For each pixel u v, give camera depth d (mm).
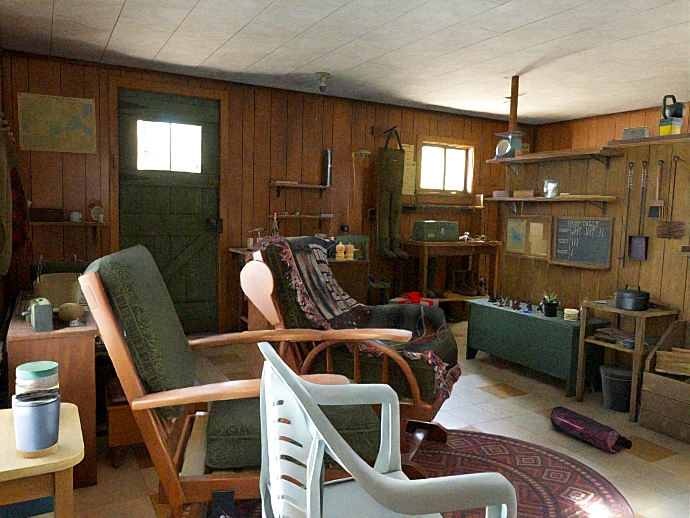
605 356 3479
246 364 3828
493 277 5596
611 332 3233
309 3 2776
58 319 2234
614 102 4950
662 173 3137
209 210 4616
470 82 4354
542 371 3510
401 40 3334
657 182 3117
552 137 6129
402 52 3586
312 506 898
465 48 3456
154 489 2119
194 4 2838
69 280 2833
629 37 3151
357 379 2223
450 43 3365
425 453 2497
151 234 4391
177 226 4483
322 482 927
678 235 2999
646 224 3226
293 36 3318
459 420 2916
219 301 4700
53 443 1112
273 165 4834
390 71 4085
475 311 4046
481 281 5976
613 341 3117
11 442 1160
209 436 1558
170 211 4469
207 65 4073
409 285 5682
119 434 2257
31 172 3948
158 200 4408
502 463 2420
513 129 4129
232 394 1442
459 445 2593
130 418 2270
